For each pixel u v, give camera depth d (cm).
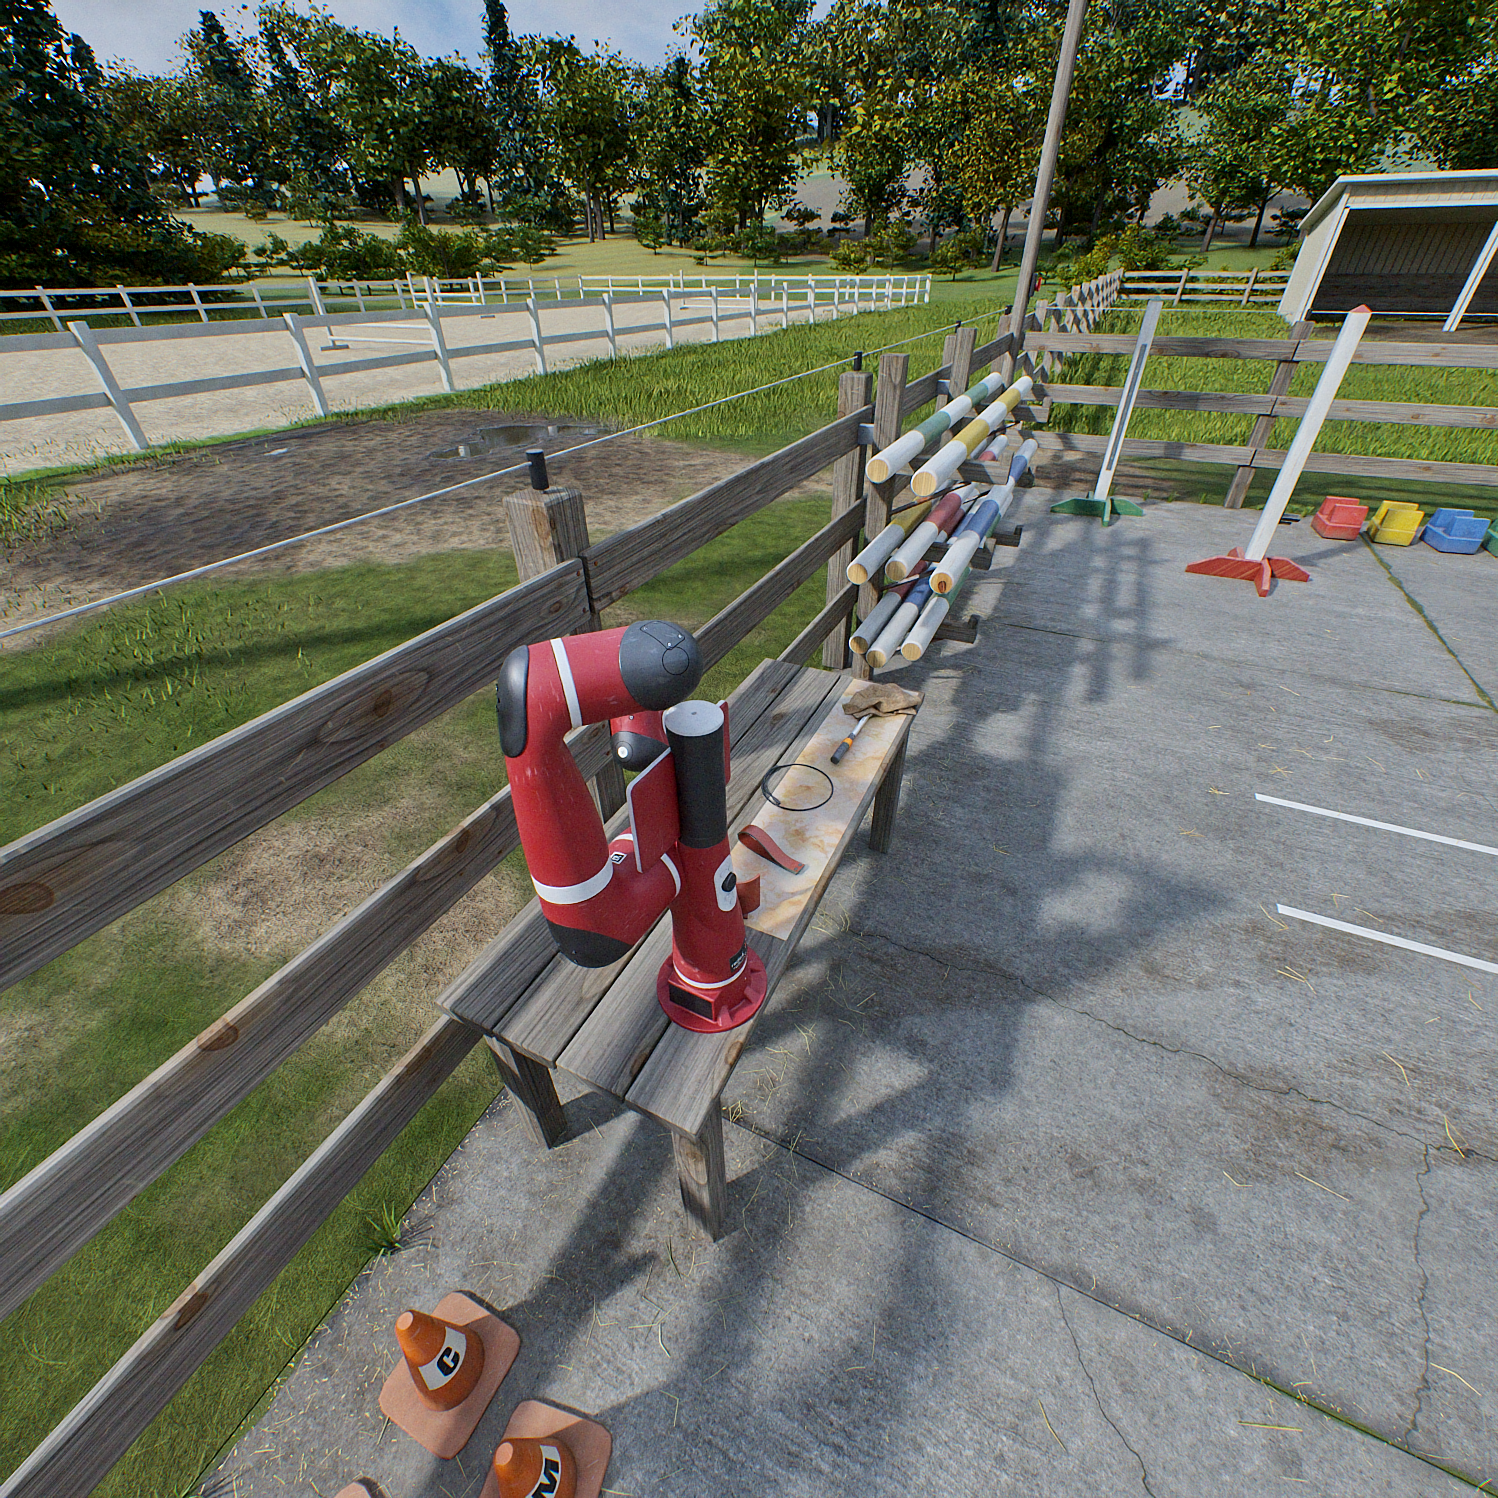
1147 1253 145.6
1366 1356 131.7
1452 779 277.8
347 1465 120.5
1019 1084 175.7
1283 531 533.4
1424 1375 129.4
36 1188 78.7
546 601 132.5
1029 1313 137.4
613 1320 136.9
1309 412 397.4
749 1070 179.2
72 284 2806.9
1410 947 209.9
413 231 4015.4
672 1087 112.7
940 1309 138.0
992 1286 141.1
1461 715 316.7
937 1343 133.7
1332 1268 143.3
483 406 1010.6
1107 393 575.5
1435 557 485.0
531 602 128.8
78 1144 82.0
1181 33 4834.2
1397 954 207.9
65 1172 81.0
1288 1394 127.7
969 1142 164.2
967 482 269.1
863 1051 183.3
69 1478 90.5
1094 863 240.1
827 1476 119.1
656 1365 131.3
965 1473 119.3
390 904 116.0
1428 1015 191.1
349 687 98.9
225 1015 96.1
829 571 328.4
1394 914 220.7
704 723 91.0
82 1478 92.1
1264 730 307.5
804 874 151.6
